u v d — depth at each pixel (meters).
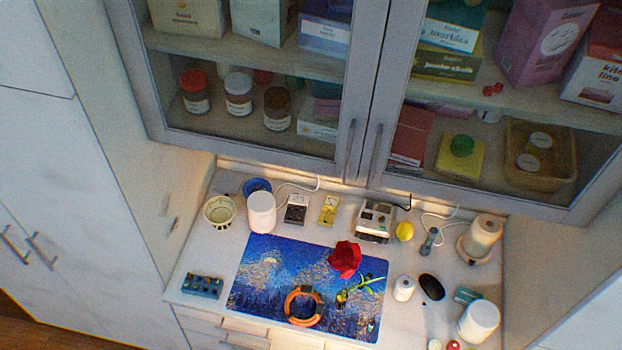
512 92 1.035
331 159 1.228
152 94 1.169
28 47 0.867
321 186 1.920
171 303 1.664
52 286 1.897
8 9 0.806
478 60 0.988
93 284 1.770
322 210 1.854
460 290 1.669
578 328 1.214
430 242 1.707
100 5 0.982
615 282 1.024
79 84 0.967
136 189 1.307
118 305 1.895
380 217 1.766
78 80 0.961
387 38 0.901
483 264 1.764
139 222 1.367
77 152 1.101
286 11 1.045
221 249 1.766
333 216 1.844
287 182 1.945
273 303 1.653
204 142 1.270
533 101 1.022
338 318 1.630
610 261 1.048
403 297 1.644
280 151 1.235
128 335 2.200
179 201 1.639
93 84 1.014
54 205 1.338
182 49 1.083
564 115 1.002
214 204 1.799
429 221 1.861
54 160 1.151
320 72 1.052
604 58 0.927
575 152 1.293
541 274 1.402
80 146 1.079
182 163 1.595
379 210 1.797
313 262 1.745
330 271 1.727
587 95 0.998
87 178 1.182
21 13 0.806
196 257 1.744
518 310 1.522
